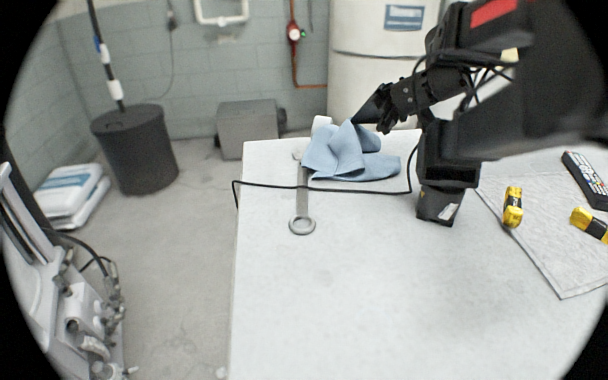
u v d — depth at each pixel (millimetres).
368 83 1782
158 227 1618
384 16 1522
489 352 250
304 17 2120
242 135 2141
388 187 473
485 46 261
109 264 924
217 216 1698
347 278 327
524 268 330
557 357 234
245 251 361
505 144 202
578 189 458
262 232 389
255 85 2386
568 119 113
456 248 362
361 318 287
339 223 403
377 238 378
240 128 2103
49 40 1696
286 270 337
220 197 1851
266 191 466
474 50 291
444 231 388
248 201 445
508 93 190
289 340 268
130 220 1665
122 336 1076
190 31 2041
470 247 362
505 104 194
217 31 2077
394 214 418
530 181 479
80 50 1941
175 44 2076
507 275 323
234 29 2091
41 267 771
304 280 325
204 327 1132
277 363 250
